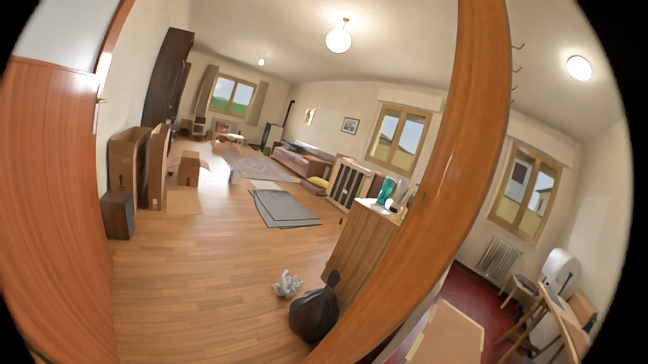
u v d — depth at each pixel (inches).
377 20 62.36
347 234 42.32
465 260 85.59
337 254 44.04
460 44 10.85
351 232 41.49
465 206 11.60
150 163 48.81
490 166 9.98
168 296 29.81
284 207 99.34
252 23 93.46
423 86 111.33
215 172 115.72
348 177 121.27
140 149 48.96
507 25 5.69
